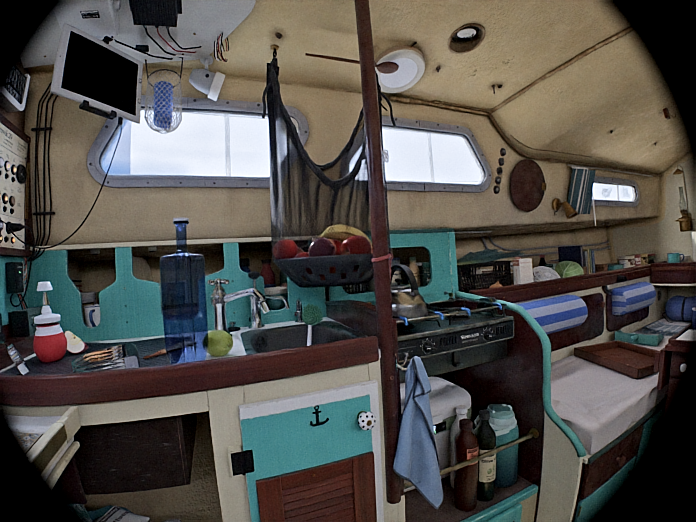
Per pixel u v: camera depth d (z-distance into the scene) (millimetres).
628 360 1245
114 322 916
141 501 1014
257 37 902
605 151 1587
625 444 902
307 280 861
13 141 740
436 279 1312
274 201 876
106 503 964
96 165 908
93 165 905
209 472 1155
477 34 1017
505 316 1028
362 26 712
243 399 599
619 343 1426
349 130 1188
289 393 630
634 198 1869
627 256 1882
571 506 811
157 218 991
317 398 630
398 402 711
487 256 1724
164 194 992
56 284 864
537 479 944
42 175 856
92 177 912
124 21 739
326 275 835
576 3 839
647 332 1592
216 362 565
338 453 637
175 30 802
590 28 941
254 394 607
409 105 1263
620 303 1552
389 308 694
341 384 668
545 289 1403
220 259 1468
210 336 697
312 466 618
